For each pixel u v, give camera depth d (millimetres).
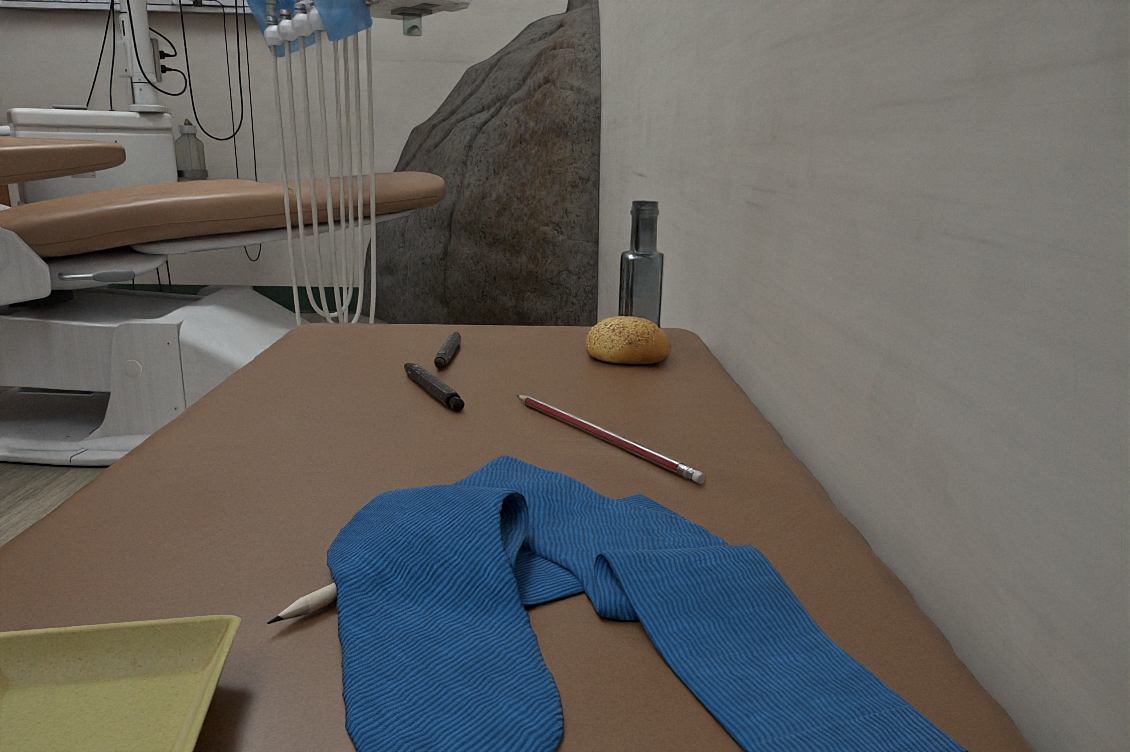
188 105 3147
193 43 3090
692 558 360
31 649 290
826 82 558
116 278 1801
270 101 3150
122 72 2422
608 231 2295
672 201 1197
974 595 362
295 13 1574
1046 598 311
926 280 411
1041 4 319
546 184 2703
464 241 2854
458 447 528
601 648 322
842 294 524
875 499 469
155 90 2398
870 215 481
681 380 707
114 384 1771
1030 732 321
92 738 261
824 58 562
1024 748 286
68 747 258
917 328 420
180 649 296
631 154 1741
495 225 2777
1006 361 340
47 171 1579
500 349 793
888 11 460
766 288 698
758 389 720
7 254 1650
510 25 3101
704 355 804
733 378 812
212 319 1854
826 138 556
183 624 298
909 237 430
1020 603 328
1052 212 311
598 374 708
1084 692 289
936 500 398
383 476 480
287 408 605
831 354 542
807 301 592
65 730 265
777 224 668
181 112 3153
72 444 1789
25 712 273
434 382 630
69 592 359
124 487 473
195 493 460
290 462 501
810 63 591
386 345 800
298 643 321
